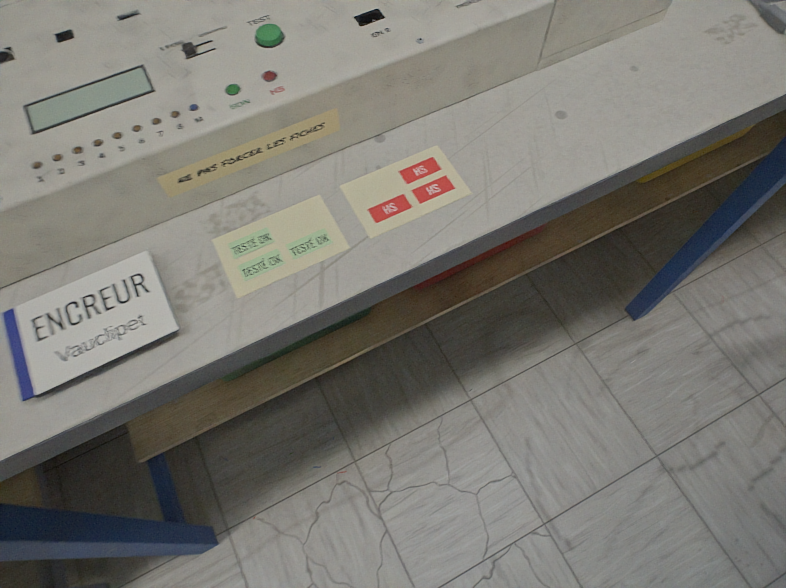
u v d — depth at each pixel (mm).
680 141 408
